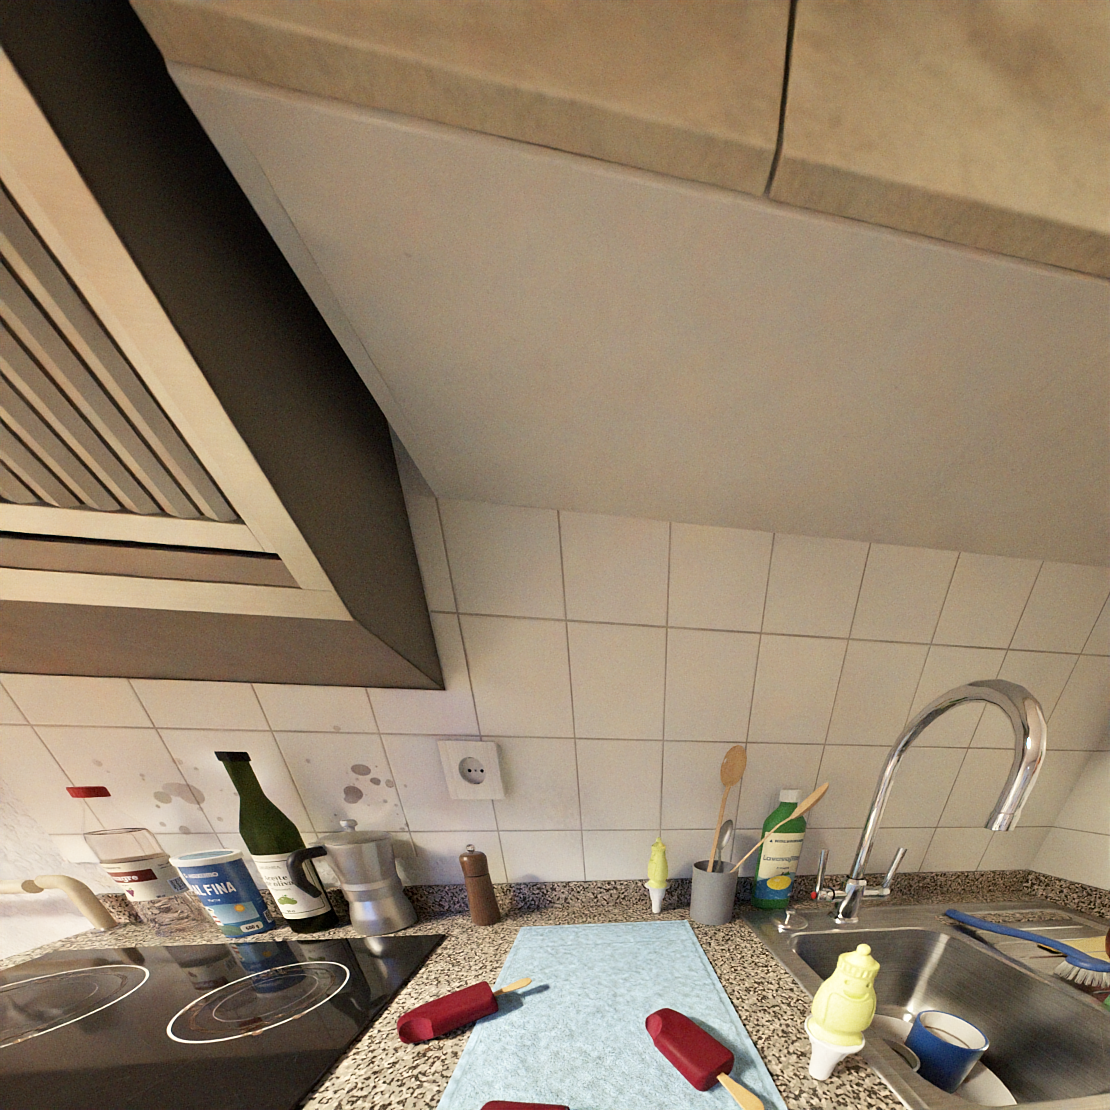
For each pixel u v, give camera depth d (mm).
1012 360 267
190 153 202
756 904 683
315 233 208
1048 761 680
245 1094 291
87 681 455
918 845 730
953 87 176
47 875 518
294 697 489
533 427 328
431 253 215
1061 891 732
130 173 175
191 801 531
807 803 529
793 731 594
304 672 446
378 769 543
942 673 582
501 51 158
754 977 470
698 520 452
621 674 526
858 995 266
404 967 468
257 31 151
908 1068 331
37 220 166
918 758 644
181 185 197
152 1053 329
